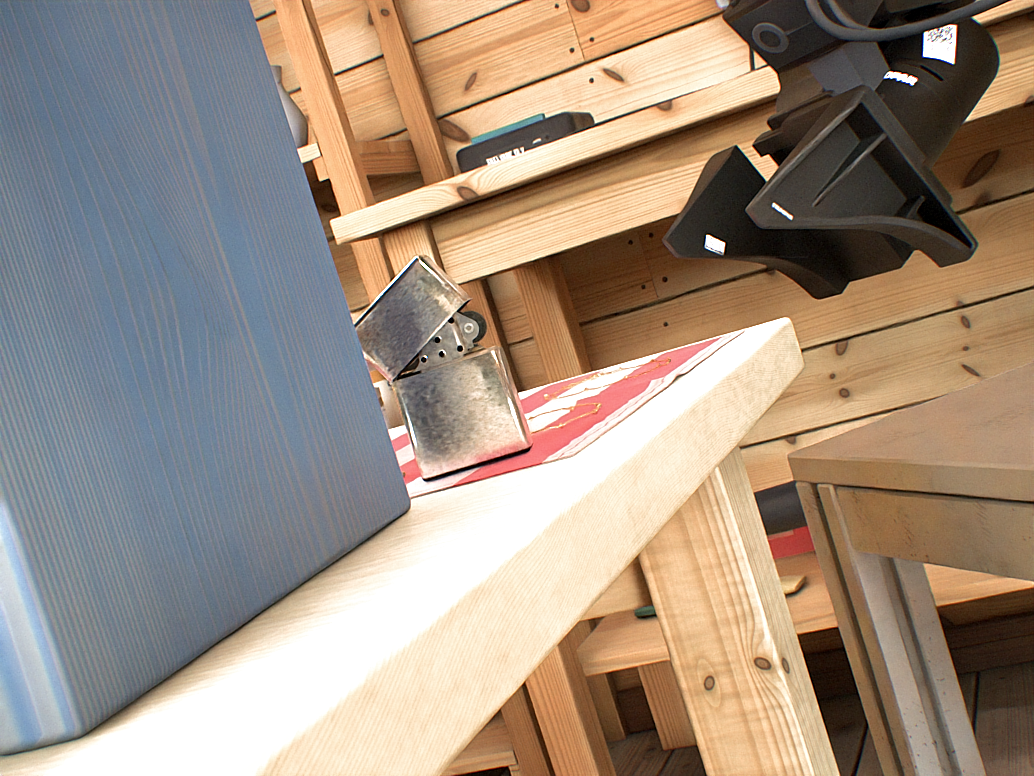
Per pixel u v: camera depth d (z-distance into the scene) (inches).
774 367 24.86
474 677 11.19
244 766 8.29
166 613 11.45
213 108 14.70
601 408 21.13
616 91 80.68
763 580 25.89
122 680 10.68
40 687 10.10
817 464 29.57
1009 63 56.37
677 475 17.73
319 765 8.92
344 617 11.61
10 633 10.10
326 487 14.74
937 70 29.16
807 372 79.82
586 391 24.20
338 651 10.41
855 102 26.26
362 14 84.98
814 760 25.83
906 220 26.79
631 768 80.99
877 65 29.12
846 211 26.75
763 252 29.27
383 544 14.83
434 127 83.82
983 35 29.88
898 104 28.62
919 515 26.60
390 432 29.33
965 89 29.44
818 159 26.55
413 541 14.41
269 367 14.28
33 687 10.12
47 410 10.73
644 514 16.13
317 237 16.26
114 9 13.34
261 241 14.89
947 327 76.90
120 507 11.26
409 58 83.25
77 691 10.16
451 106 84.10
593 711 68.36
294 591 13.65
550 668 66.78
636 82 80.22
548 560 13.19
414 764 9.99
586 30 80.64
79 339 11.36
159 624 11.32
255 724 9.05
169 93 13.90
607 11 80.06
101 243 12.04
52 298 11.17
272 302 14.74
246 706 9.60
